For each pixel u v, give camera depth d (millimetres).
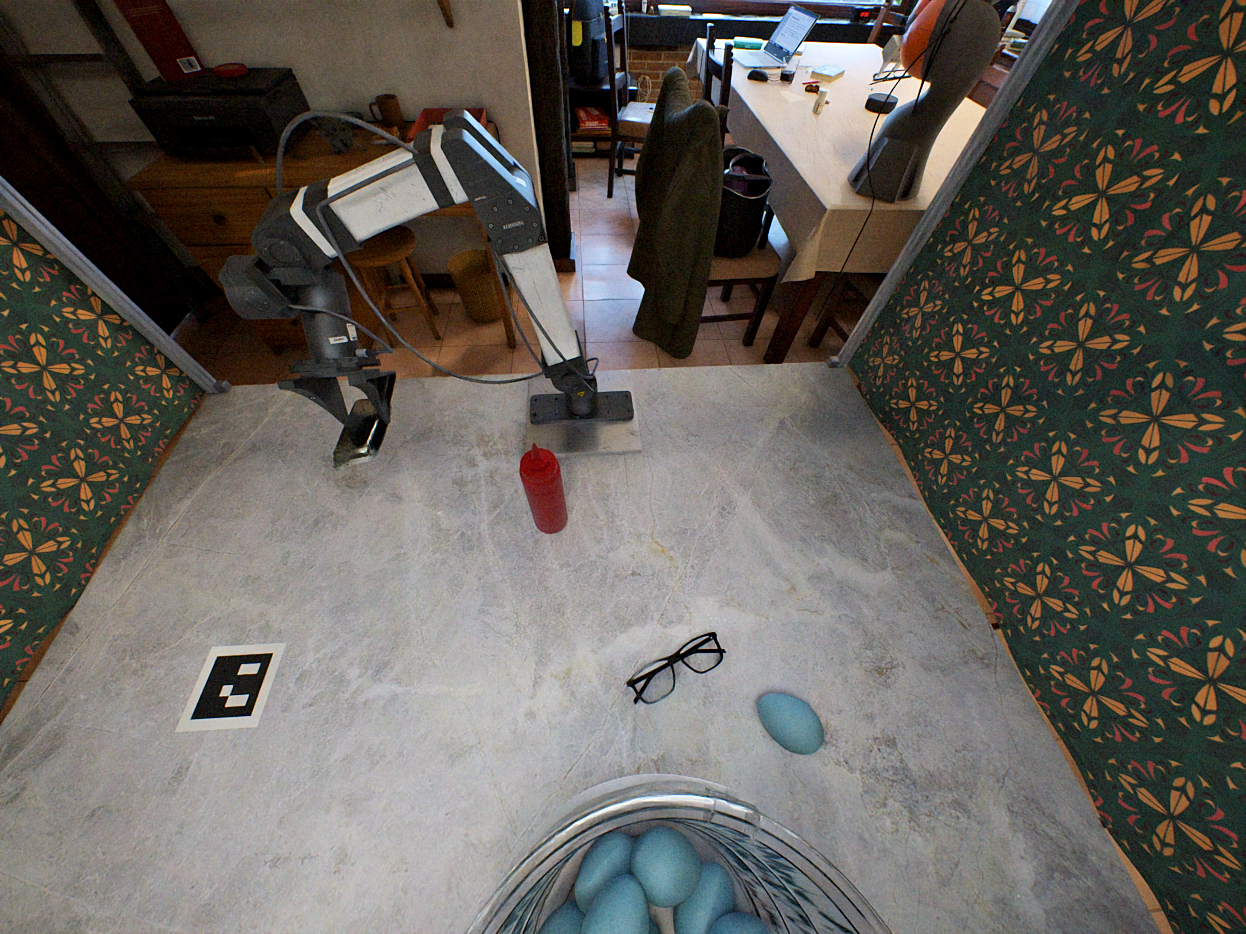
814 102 1936
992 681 562
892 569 650
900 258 715
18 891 419
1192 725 403
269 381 1852
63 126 1481
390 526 666
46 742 491
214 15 1393
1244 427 361
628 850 415
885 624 602
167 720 509
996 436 590
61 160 1583
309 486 703
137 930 407
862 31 3168
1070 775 504
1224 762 384
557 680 549
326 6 1399
